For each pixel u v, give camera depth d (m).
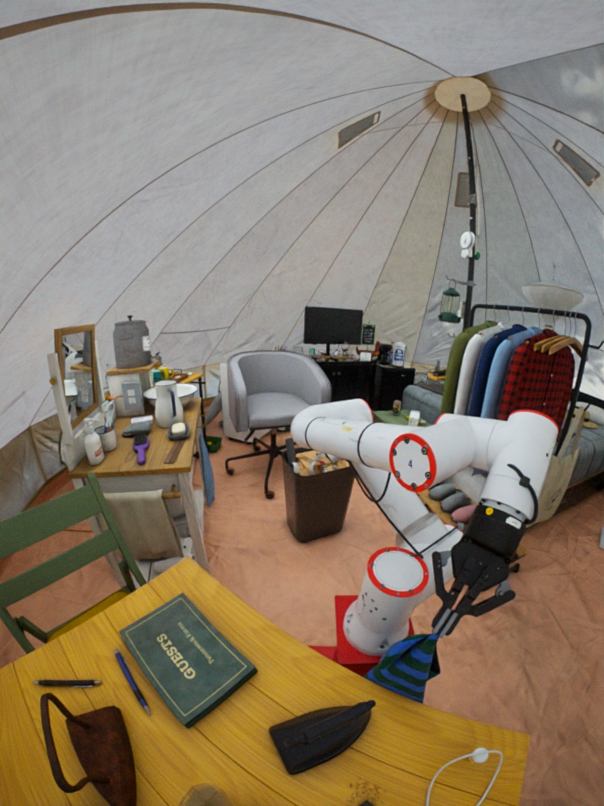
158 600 0.462
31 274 0.434
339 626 0.509
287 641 0.411
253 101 0.419
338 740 0.224
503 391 0.916
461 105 1.035
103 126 0.199
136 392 1.200
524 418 0.307
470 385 1.158
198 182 0.810
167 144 0.400
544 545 1.307
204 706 0.268
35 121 0.107
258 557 1.396
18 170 0.145
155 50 0.123
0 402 0.765
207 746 0.215
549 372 0.910
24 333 0.657
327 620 1.045
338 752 0.211
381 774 0.177
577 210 1.066
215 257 1.712
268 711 0.284
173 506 1.424
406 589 0.393
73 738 0.145
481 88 0.808
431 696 0.662
